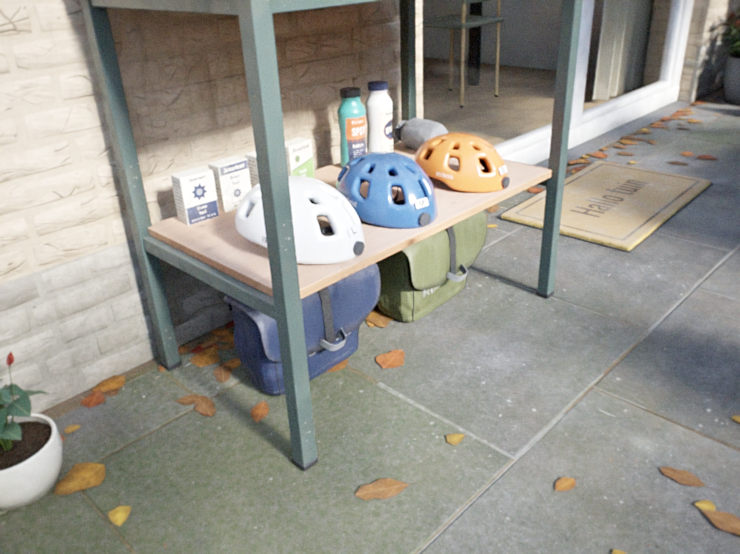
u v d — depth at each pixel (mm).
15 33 1159
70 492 1182
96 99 1297
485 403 1373
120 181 1379
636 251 2006
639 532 1063
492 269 1933
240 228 1223
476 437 1282
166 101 1405
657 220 2169
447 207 1411
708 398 1360
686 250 1999
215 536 1088
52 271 1332
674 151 2912
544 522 1088
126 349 1514
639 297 1751
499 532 1073
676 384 1406
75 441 1316
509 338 1595
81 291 1389
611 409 1342
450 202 1438
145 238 1368
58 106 1249
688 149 2931
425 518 1105
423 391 1418
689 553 1023
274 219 985
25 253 1284
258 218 1182
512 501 1131
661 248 2018
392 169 1331
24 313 1314
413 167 1338
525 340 1584
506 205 2399
